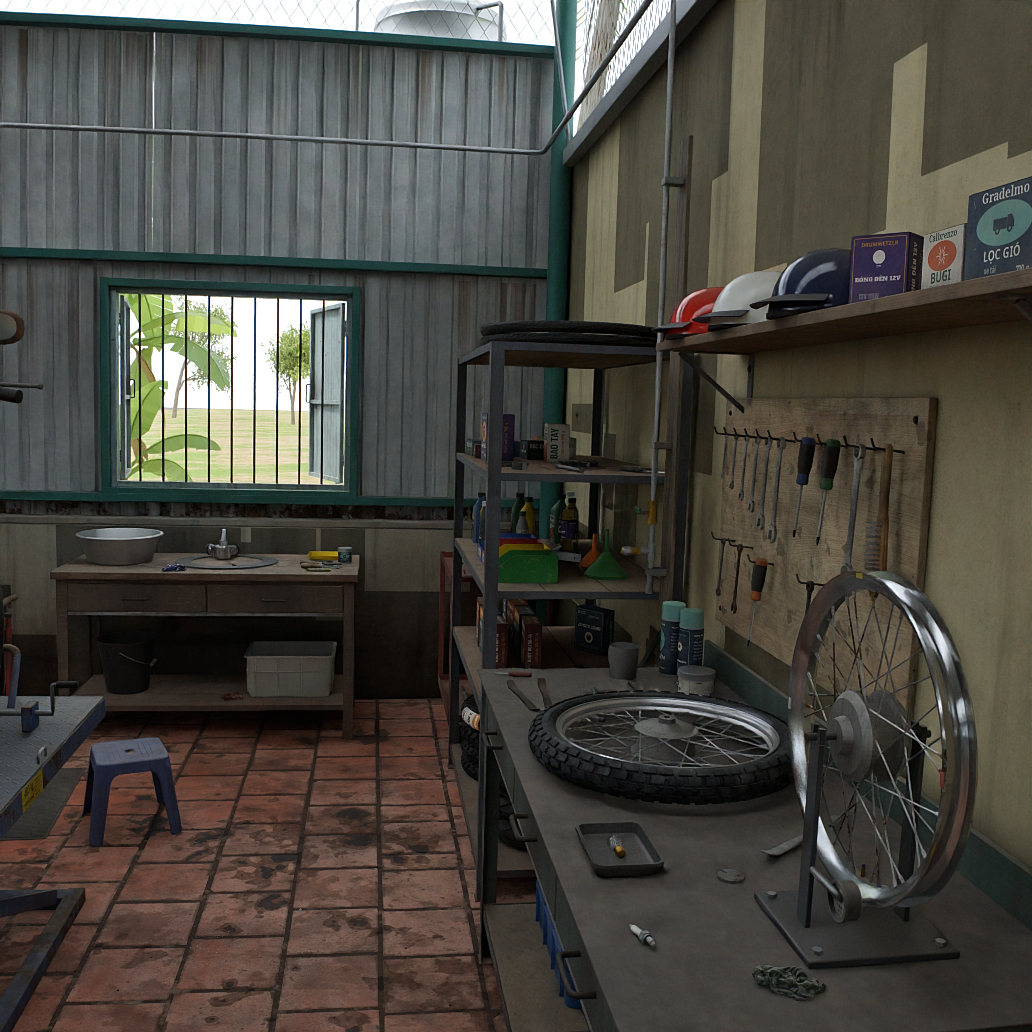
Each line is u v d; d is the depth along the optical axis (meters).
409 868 3.407
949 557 1.724
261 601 4.589
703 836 1.723
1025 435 1.521
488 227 5.232
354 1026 2.512
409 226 5.200
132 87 4.915
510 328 3.151
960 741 1.182
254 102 5.005
